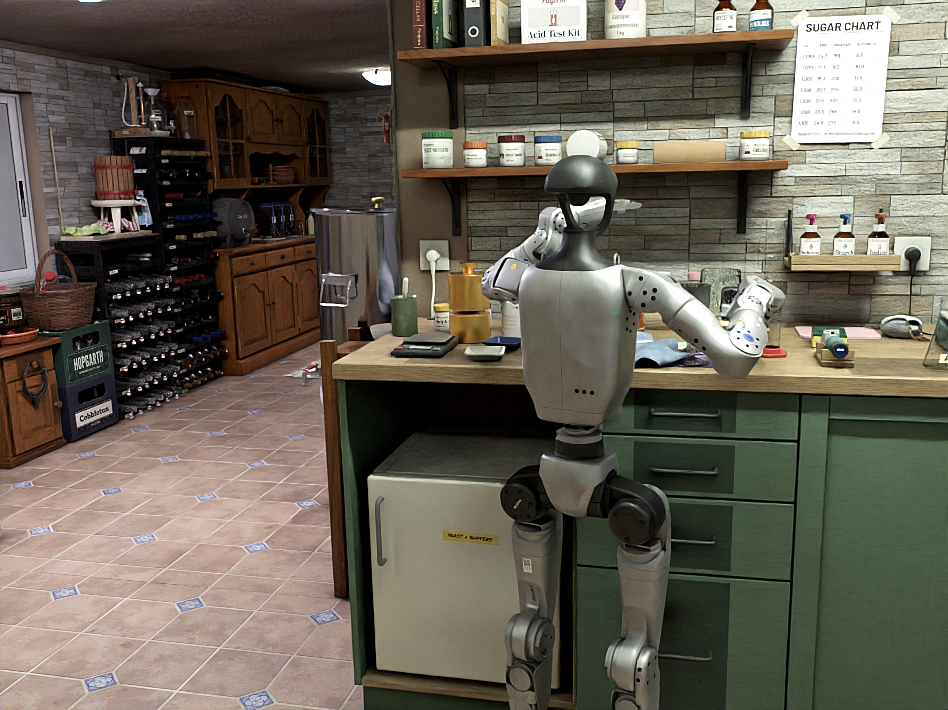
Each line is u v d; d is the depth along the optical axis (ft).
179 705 7.505
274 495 12.451
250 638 8.576
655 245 7.901
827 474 5.888
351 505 6.778
